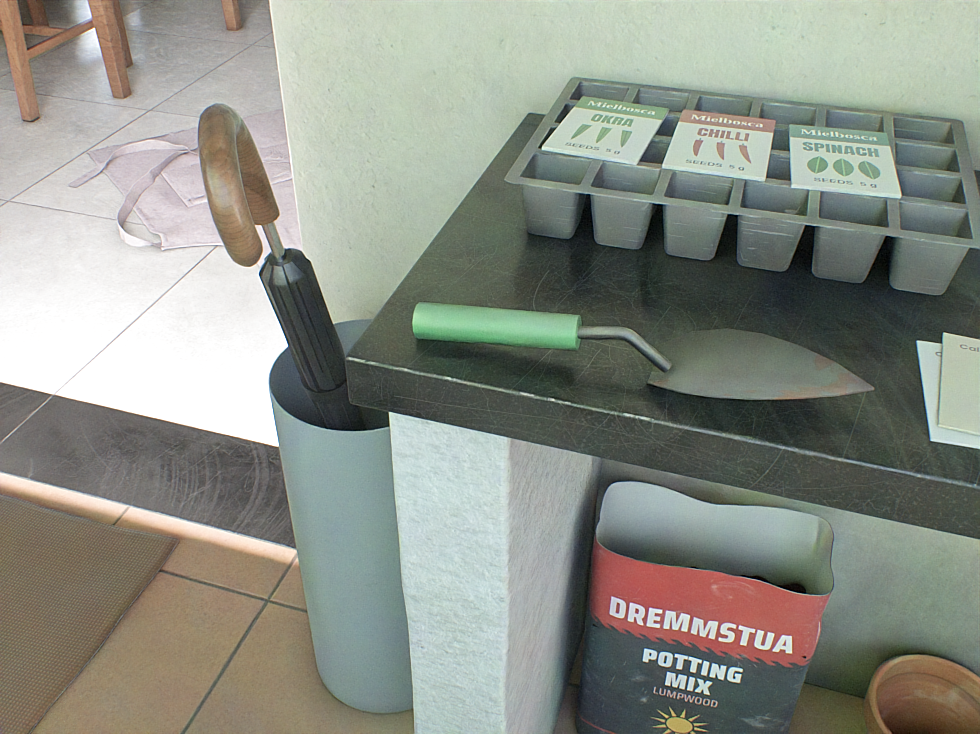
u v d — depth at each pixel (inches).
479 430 24.12
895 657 44.98
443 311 24.05
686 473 22.81
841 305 26.04
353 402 24.94
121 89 113.03
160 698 49.43
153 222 89.48
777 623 38.69
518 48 35.43
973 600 43.71
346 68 38.09
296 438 38.62
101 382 70.39
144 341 74.51
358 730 48.02
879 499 21.50
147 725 48.20
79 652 51.31
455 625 30.81
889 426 22.03
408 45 36.71
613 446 23.04
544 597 36.42
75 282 81.30
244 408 68.07
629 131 30.09
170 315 77.38
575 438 23.27
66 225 89.19
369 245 42.79
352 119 39.35
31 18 137.61
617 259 27.93
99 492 61.34
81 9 141.03
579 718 46.85
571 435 23.25
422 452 26.65
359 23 36.82
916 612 45.19
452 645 31.53
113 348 73.76
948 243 24.82
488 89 36.73
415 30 36.27
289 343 34.05
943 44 30.94
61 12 139.87
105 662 51.16
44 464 63.40
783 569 42.99
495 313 23.76
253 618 53.49
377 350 24.32
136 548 57.19
